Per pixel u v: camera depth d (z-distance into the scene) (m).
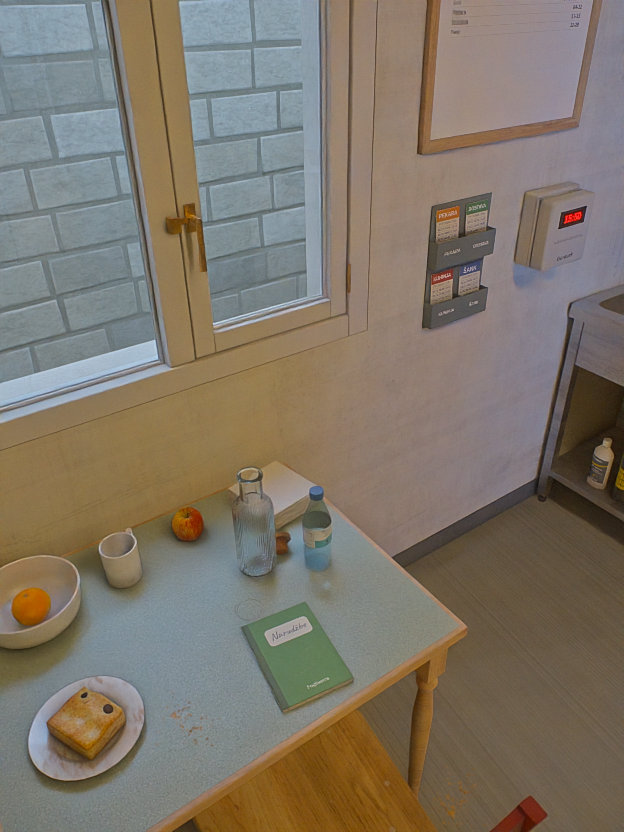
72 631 1.365
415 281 1.860
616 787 1.803
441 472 2.368
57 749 1.146
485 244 1.898
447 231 1.825
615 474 2.669
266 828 1.304
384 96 1.530
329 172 1.550
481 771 1.846
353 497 2.137
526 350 2.333
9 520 1.461
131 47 1.187
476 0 1.543
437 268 1.829
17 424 1.373
